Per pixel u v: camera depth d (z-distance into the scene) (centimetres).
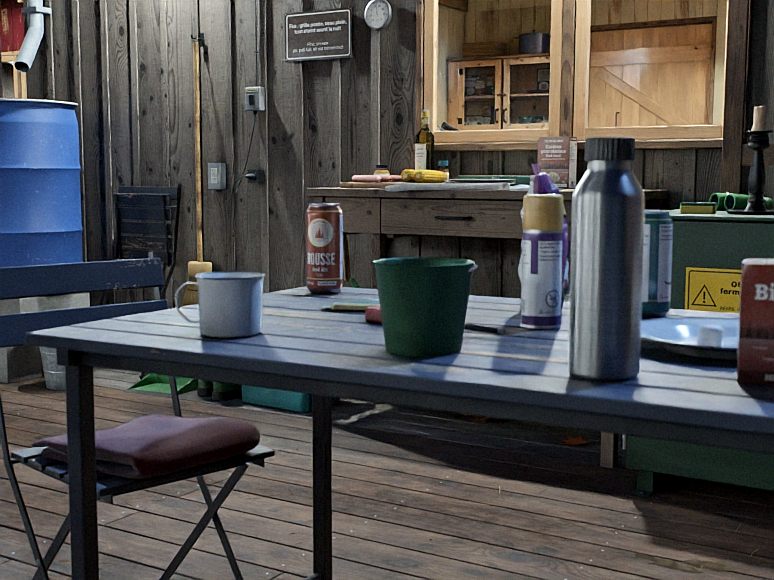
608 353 107.3
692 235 288.8
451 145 398.6
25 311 462.1
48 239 466.2
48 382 450.6
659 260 153.0
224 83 458.4
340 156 429.1
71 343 135.9
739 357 106.5
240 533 271.0
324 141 433.1
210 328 135.1
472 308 166.9
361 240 428.1
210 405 419.8
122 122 493.4
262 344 130.6
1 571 245.3
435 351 122.2
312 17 429.1
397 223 366.0
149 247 482.7
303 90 436.3
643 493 304.1
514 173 388.9
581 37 369.7
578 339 108.9
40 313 194.9
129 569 246.4
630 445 304.2
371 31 414.9
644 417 98.5
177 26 469.5
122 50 489.0
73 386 141.3
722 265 285.3
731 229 283.1
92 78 501.2
